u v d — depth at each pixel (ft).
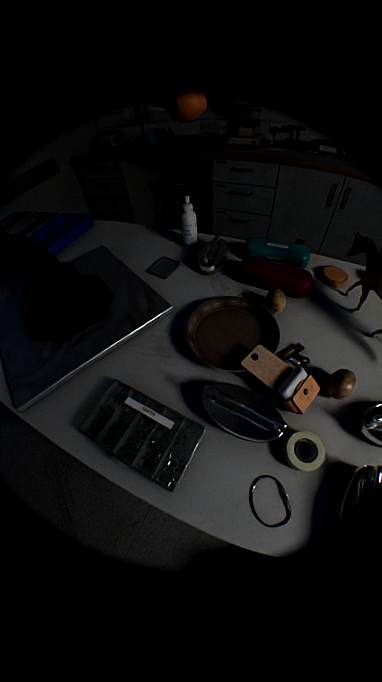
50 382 1.245
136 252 2.057
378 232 4.020
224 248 1.814
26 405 1.181
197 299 1.619
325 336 1.337
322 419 1.049
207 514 0.859
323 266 1.734
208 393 1.051
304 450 0.975
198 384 1.223
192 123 5.131
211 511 0.865
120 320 1.489
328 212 4.231
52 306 1.344
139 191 6.297
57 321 1.454
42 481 3.398
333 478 0.885
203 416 1.118
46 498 3.223
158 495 0.918
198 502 0.891
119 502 3.193
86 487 3.342
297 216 4.598
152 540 2.844
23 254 1.149
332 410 1.069
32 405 1.217
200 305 1.457
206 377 1.244
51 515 3.049
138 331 1.450
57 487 3.341
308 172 3.809
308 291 1.578
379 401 1.061
